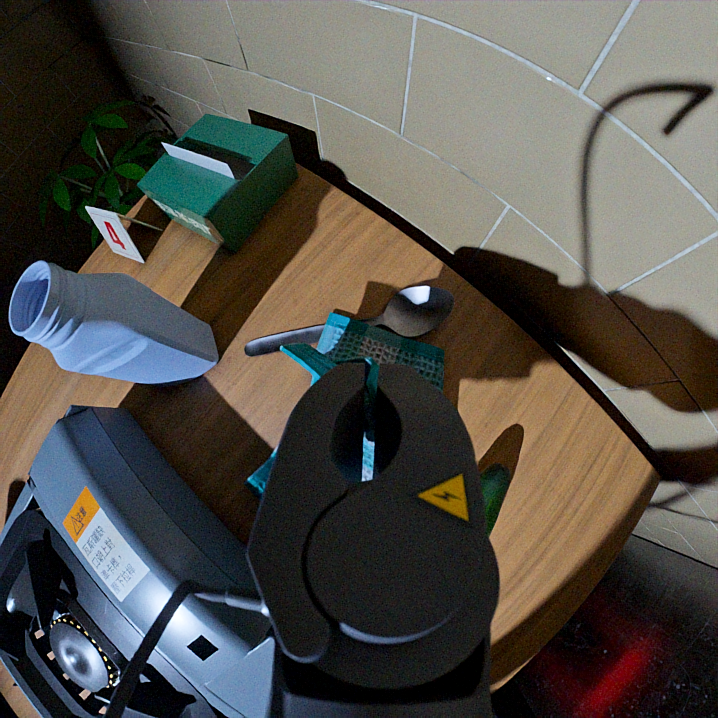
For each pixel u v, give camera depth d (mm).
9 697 166
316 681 72
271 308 276
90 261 301
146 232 303
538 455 239
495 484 201
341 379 136
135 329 153
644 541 430
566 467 235
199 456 250
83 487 158
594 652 330
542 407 248
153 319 173
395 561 64
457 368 259
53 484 159
